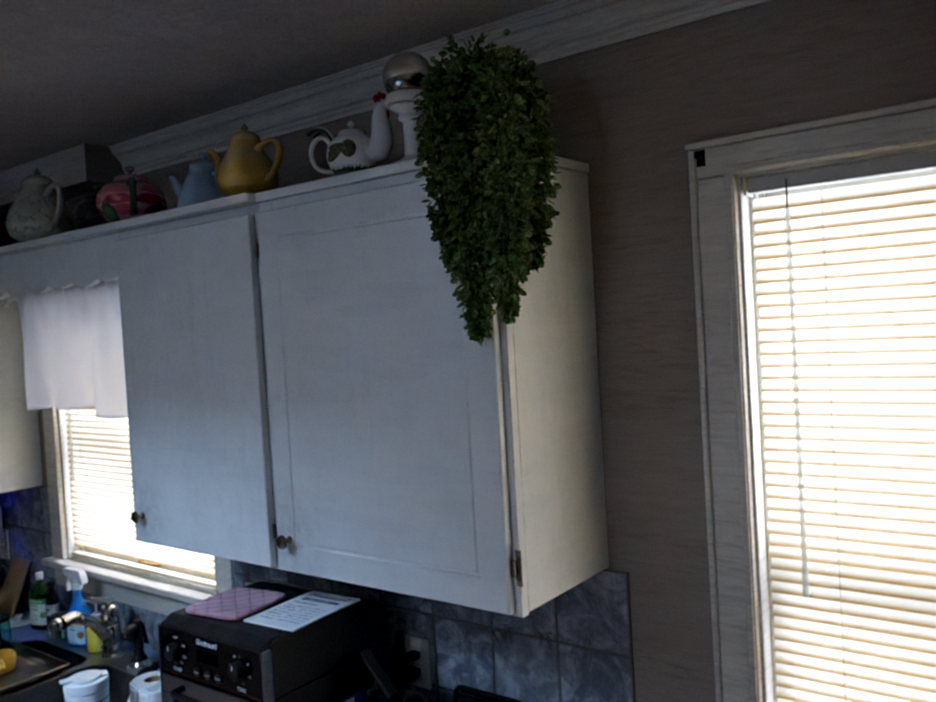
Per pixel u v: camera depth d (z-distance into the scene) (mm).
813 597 1416
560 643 1701
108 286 2464
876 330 1338
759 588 1457
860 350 1351
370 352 1540
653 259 1542
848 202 1354
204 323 1838
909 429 1314
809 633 1423
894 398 1326
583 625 1664
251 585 1957
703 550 1514
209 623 1716
